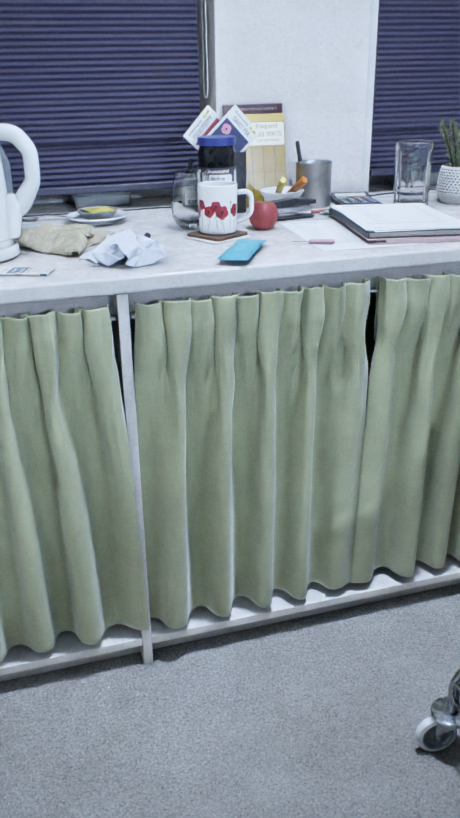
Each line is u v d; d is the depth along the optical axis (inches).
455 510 70.26
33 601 58.99
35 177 55.55
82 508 57.43
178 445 57.07
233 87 72.62
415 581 70.15
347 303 57.11
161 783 54.05
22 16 66.69
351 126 77.31
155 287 52.48
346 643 66.73
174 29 70.53
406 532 67.41
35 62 68.41
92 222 67.28
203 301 53.34
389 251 57.14
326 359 59.55
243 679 63.04
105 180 74.15
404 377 62.74
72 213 70.35
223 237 60.85
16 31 66.96
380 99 78.50
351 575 68.29
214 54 71.23
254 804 52.40
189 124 74.07
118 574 61.90
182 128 74.12
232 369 56.34
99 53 69.61
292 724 58.67
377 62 77.13
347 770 54.78
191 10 70.31
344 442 61.83
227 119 69.59
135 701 61.06
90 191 73.60
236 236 61.79
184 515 59.62
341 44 73.97
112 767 55.35
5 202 55.49
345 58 74.58
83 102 70.67
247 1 70.12
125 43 69.78
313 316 56.33
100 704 60.83
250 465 61.48
